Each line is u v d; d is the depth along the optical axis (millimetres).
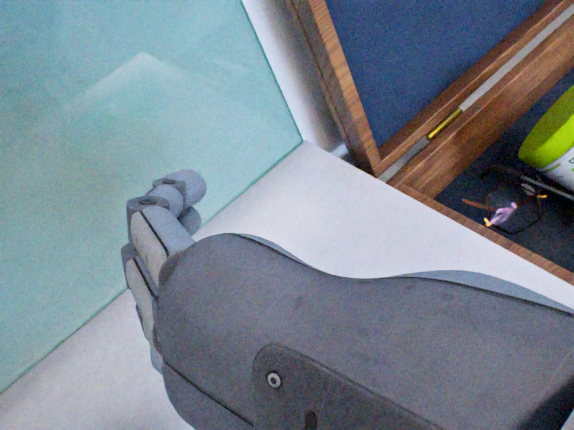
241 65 362
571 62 480
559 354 53
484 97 421
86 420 319
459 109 418
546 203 389
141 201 121
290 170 420
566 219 371
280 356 68
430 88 414
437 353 58
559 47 446
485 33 425
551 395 51
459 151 427
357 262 318
